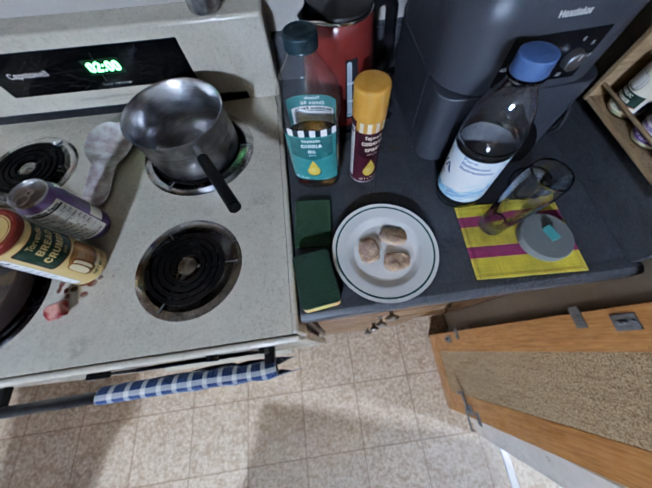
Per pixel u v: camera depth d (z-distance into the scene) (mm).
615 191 458
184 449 1108
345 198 519
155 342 419
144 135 533
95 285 461
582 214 491
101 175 547
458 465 1062
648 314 416
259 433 1122
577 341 533
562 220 483
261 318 430
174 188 538
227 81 599
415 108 497
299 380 1199
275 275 459
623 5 307
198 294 439
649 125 376
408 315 785
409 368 1207
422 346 1243
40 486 1074
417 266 446
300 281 420
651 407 426
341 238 466
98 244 493
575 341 537
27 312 443
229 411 1158
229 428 1133
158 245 487
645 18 406
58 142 595
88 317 438
